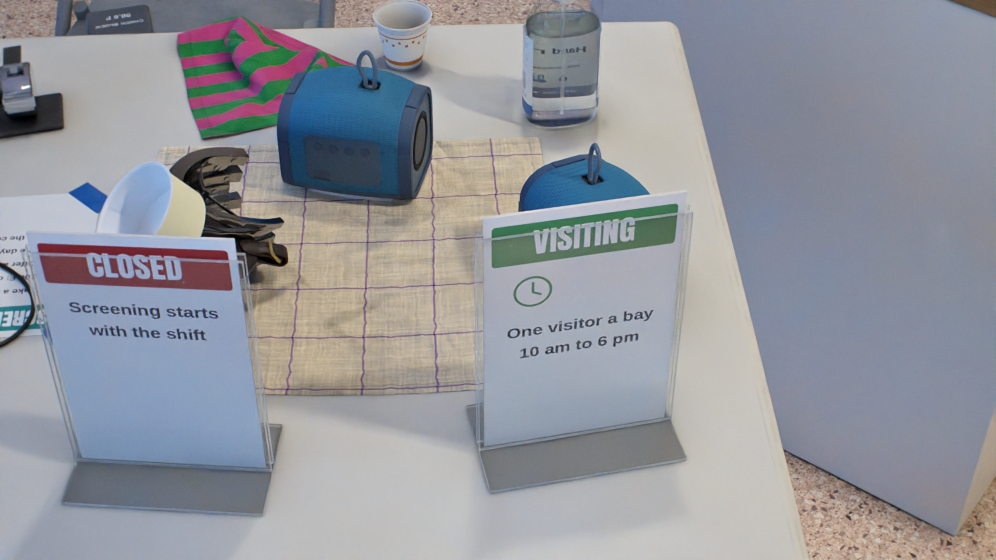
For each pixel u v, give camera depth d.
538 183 1.263
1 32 2.991
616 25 1.618
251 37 1.561
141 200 1.203
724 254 1.336
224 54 1.567
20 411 1.182
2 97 1.434
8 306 1.273
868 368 1.984
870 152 1.800
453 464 1.147
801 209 1.912
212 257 1.006
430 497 1.123
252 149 1.443
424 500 1.120
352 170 1.349
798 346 2.041
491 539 1.093
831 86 1.784
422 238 1.346
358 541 1.090
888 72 1.725
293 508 1.113
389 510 1.113
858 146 1.806
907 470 2.037
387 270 1.313
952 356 1.886
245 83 1.524
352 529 1.099
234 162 1.321
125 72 1.543
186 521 1.101
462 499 1.121
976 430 1.925
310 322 1.262
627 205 1.036
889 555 2.026
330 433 1.170
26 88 1.437
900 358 1.941
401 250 1.333
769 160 1.902
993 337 1.830
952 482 1.997
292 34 1.599
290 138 1.345
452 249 1.334
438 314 1.271
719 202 1.397
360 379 1.213
